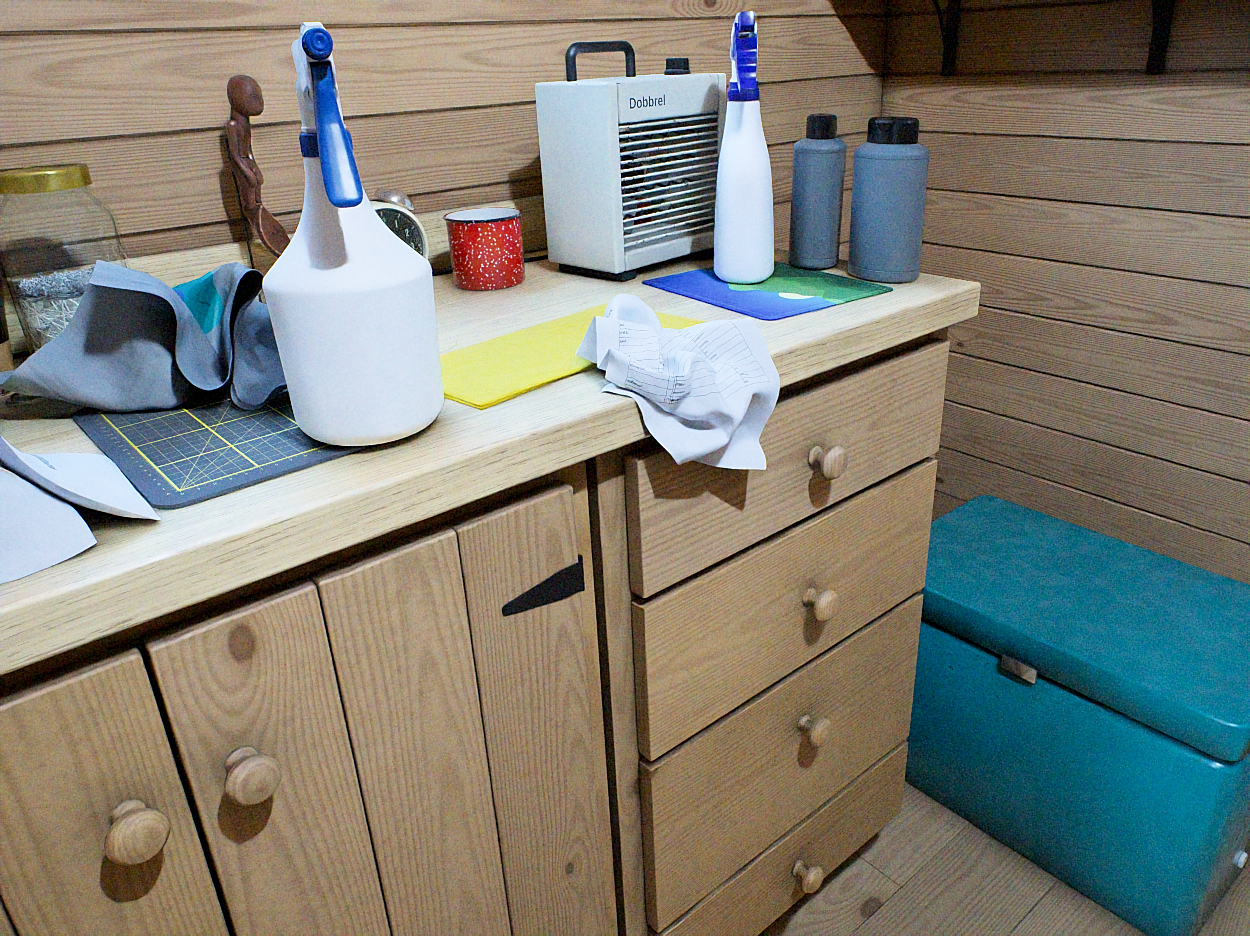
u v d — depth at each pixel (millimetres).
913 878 1313
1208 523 1420
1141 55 1304
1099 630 1220
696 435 736
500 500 685
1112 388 1475
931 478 1055
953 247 1622
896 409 965
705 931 1021
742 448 789
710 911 1016
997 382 1628
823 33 1499
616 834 906
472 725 706
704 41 1345
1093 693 1170
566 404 697
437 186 1141
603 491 752
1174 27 1263
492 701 712
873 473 972
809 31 1477
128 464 618
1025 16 1410
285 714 597
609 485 754
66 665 517
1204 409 1377
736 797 982
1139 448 1468
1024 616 1257
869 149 963
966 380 1675
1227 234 1286
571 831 820
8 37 833
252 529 537
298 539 557
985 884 1299
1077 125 1398
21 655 476
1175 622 1230
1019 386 1597
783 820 1063
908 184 950
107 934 561
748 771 983
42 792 511
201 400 730
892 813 1252
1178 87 1280
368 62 1043
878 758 1176
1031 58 1421
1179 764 1108
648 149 1025
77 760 519
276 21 969
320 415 606
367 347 587
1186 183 1307
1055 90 1408
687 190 1090
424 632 650
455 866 738
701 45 1344
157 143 931
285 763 608
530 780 766
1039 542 1436
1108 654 1173
